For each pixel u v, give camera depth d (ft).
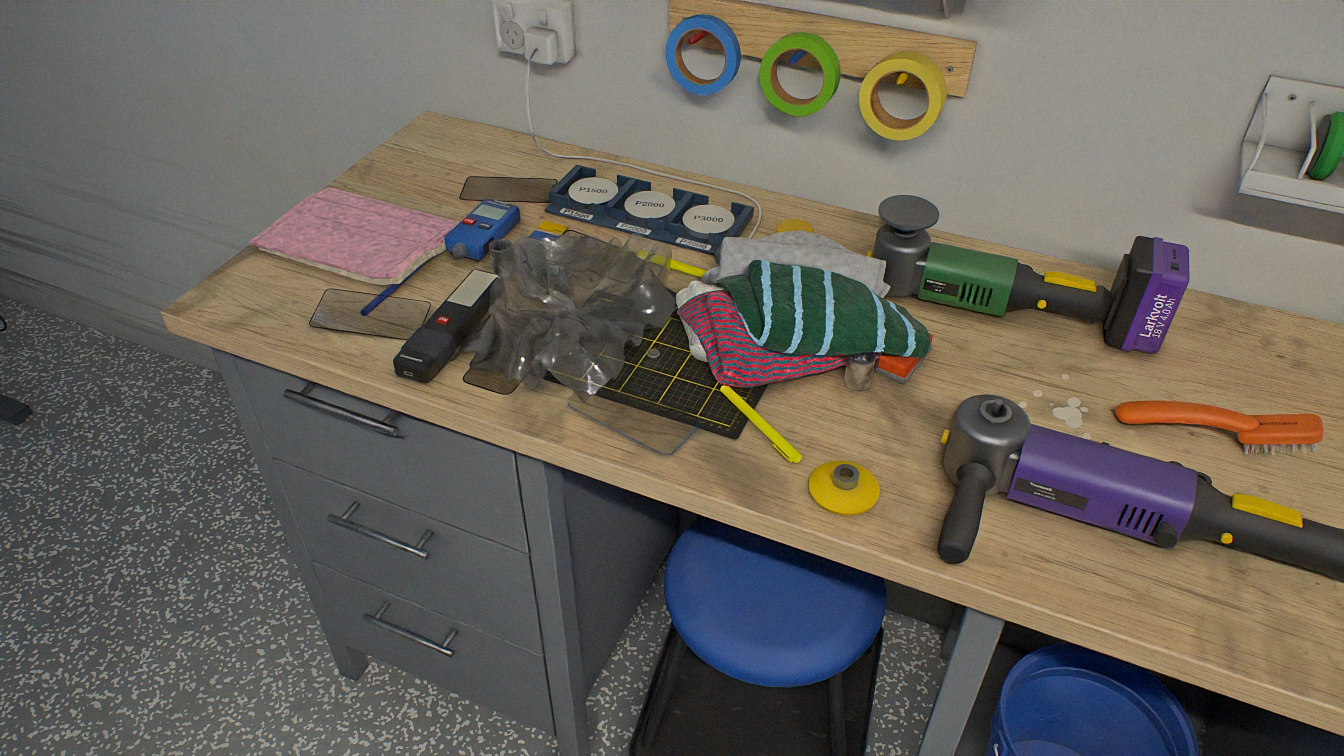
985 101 4.361
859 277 4.125
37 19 6.654
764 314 3.823
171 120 6.724
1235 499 3.229
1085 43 4.047
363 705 6.207
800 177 4.981
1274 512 3.180
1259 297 4.394
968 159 4.558
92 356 8.609
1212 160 4.122
